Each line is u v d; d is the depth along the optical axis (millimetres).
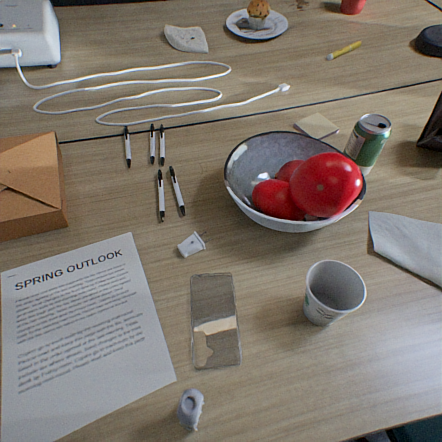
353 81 961
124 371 498
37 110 856
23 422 464
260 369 501
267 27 1139
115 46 1062
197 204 690
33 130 819
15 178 619
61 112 856
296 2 1255
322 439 455
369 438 1095
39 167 646
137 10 1205
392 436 728
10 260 608
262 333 532
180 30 1098
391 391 490
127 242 631
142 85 944
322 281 545
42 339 525
